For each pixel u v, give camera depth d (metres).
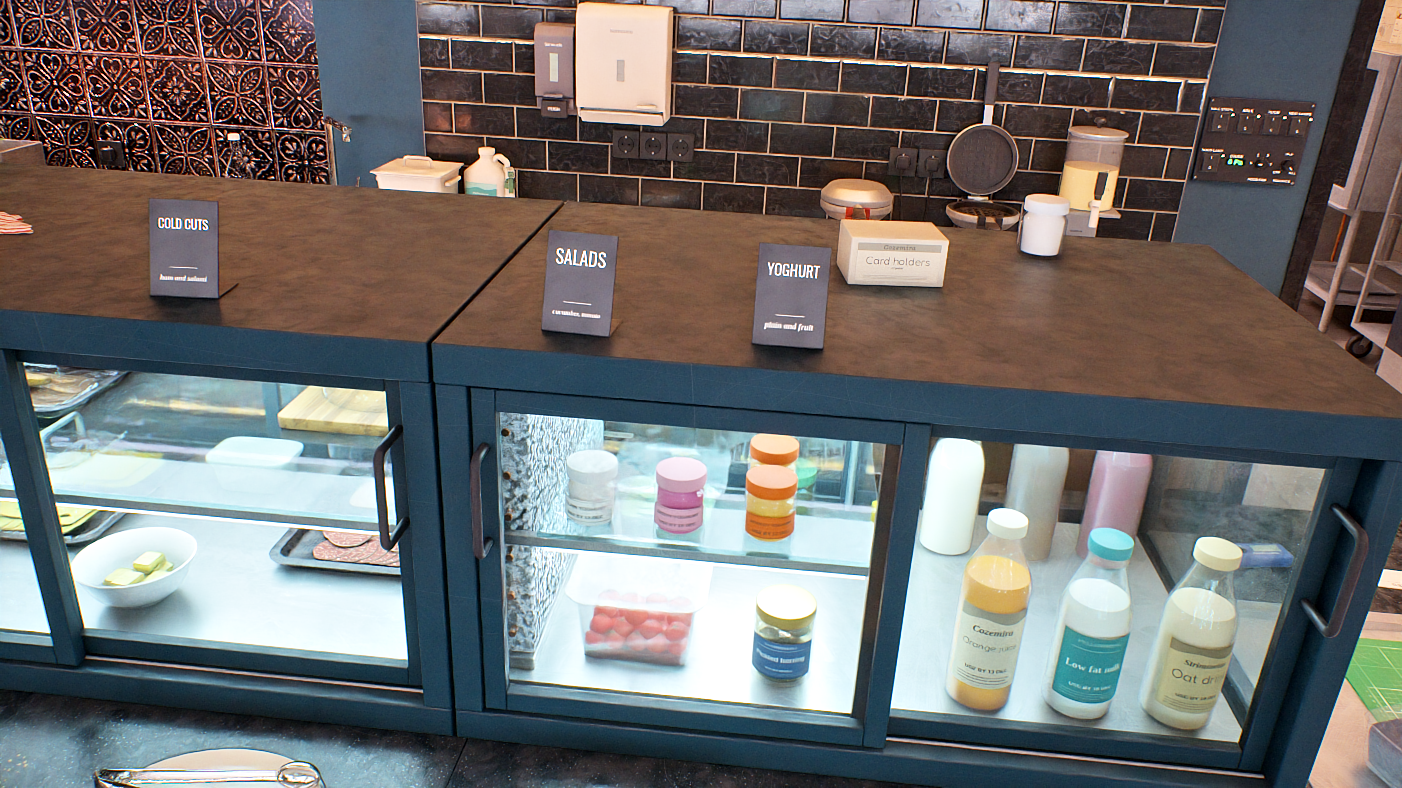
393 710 1.259
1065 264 1.436
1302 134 3.172
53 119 3.552
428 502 1.138
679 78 3.209
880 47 3.118
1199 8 2.999
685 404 1.069
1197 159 3.241
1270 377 1.078
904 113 3.187
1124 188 3.214
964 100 3.159
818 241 1.486
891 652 1.163
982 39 3.083
